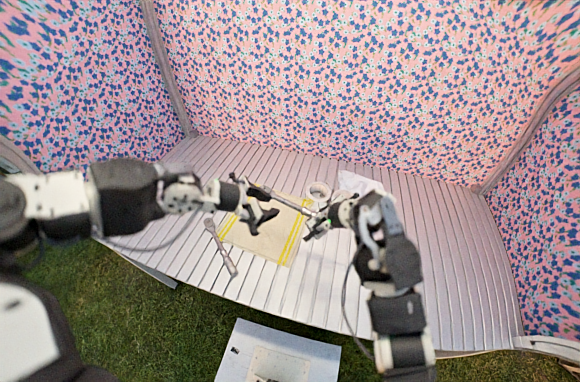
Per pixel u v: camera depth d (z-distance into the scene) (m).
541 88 0.458
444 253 0.649
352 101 0.765
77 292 1.099
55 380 0.094
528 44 0.397
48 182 0.138
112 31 0.543
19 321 0.092
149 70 0.772
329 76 0.718
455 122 0.695
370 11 0.528
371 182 0.860
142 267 0.913
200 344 1.013
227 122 1.011
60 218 0.140
